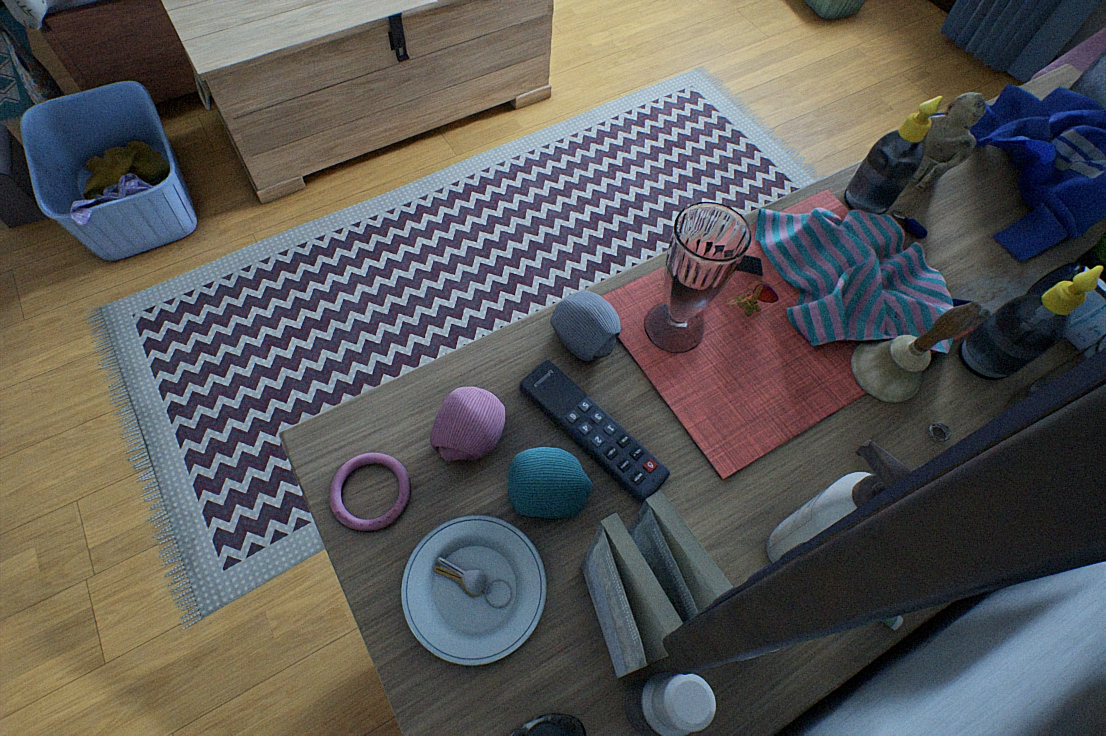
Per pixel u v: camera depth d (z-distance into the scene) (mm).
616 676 607
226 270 1839
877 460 498
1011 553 117
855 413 747
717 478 705
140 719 1297
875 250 842
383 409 736
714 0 2530
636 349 780
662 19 2463
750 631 239
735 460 713
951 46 2419
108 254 1814
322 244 1891
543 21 1975
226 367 1687
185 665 1345
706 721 448
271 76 1674
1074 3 2065
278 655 1358
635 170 2066
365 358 1709
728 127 2174
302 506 1511
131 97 1931
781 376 766
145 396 1640
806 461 717
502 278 1846
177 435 1591
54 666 1340
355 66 1773
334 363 1700
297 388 1662
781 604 207
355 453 709
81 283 1808
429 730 582
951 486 123
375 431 722
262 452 1574
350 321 1764
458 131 2139
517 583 640
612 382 759
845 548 162
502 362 769
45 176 1776
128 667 1342
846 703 609
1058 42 2143
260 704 1314
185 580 1428
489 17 1868
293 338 1734
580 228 1943
